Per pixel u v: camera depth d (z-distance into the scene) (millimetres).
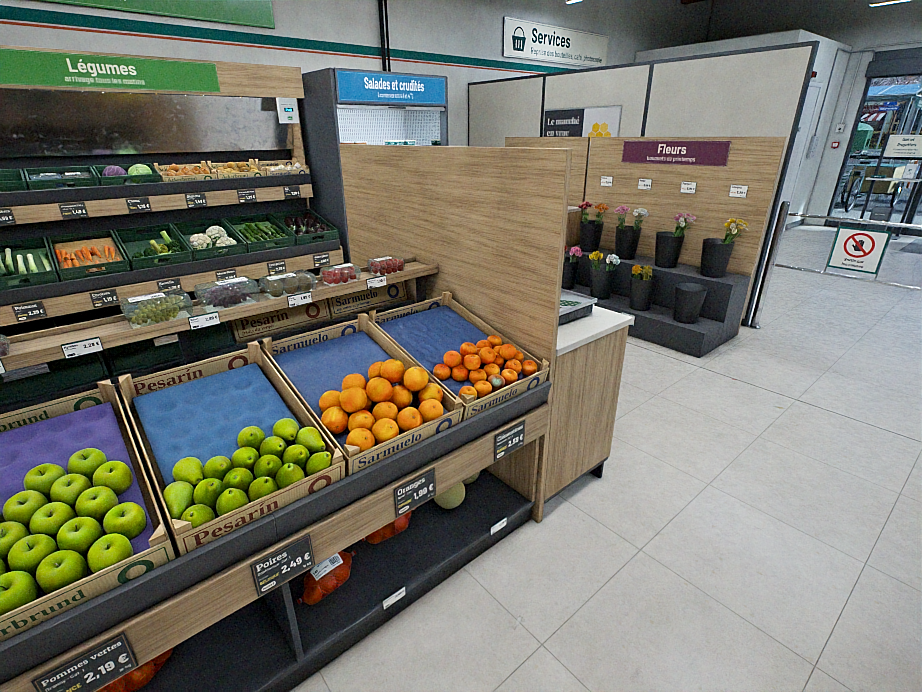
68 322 3965
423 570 1701
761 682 1458
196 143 4062
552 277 1631
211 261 3739
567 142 4643
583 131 4773
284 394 1501
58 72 3174
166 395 1423
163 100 3766
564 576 1813
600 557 1892
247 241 3890
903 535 1978
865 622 1632
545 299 1682
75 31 3499
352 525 1333
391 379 1499
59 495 1045
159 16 3776
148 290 3524
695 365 3424
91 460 1126
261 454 1254
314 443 1277
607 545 1946
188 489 1114
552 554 1908
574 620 1649
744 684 1454
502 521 1894
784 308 4493
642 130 4328
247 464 1184
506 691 1442
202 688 1346
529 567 1852
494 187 1728
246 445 1251
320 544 1278
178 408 1387
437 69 5481
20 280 3110
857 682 1455
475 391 1551
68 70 3202
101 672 991
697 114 3946
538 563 1869
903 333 3918
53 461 1179
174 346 1740
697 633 1602
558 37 6478
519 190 1641
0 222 3237
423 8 5153
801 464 2403
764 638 1584
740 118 3720
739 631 1607
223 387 1493
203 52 4028
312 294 1762
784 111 3496
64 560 931
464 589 1766
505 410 1632
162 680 1367
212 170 3972
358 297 2182
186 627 1094
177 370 1464
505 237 1752
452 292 2086
